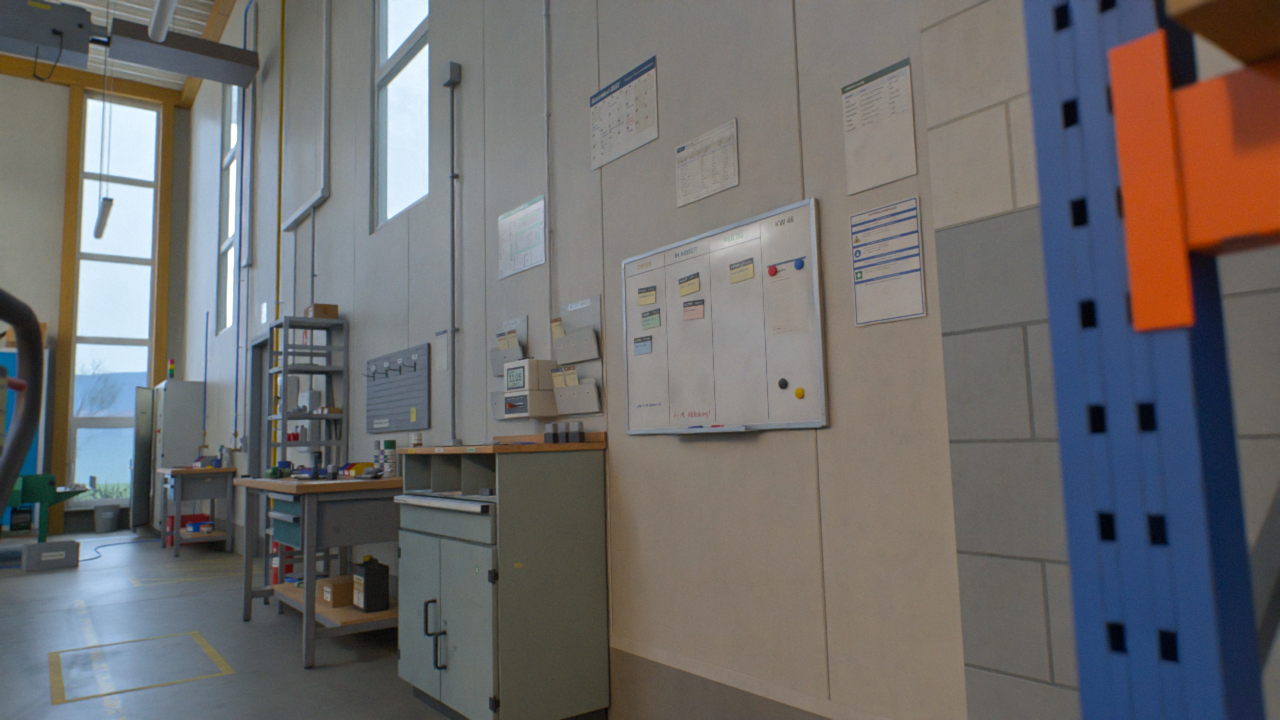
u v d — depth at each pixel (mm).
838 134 2176
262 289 7769
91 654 4193
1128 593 551
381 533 4103
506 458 2751
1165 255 537
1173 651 587
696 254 2602
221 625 4803
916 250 1962
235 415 8288
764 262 2356
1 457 978
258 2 8472
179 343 11888
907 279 1979
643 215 2870
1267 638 649
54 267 11078
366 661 3902
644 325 2806
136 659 4065
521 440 3483
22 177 10967
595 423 3063
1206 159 525
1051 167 605
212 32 10159
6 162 10879
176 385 9970
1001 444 1775
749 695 2358
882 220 2045
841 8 2186
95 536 10284
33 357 1063
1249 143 506
